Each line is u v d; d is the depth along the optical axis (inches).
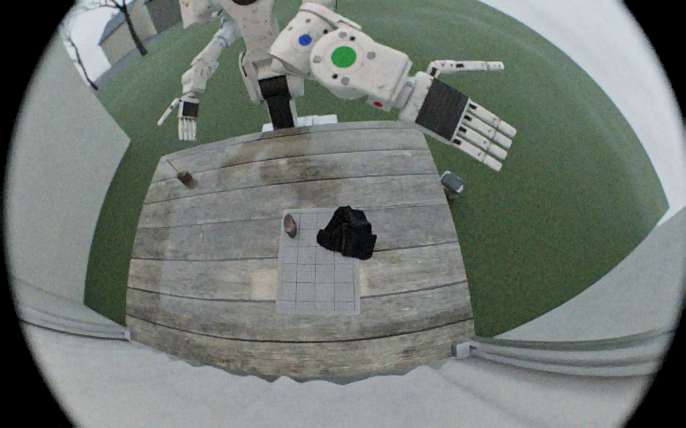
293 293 20.56
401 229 23.58
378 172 26.83
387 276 21.40
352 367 17.47
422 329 18.95
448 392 10.22
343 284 21.01
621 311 12.59
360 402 11.89
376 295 20.59
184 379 11.06
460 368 14.35
